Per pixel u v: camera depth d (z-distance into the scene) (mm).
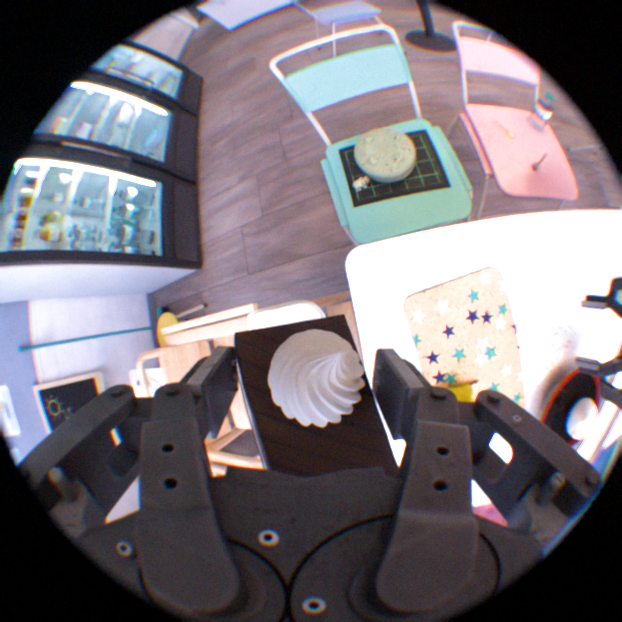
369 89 496
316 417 84
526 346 330
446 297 382
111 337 1372
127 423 54
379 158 589
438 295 387
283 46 1206
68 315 1050
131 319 1564
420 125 593
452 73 812
